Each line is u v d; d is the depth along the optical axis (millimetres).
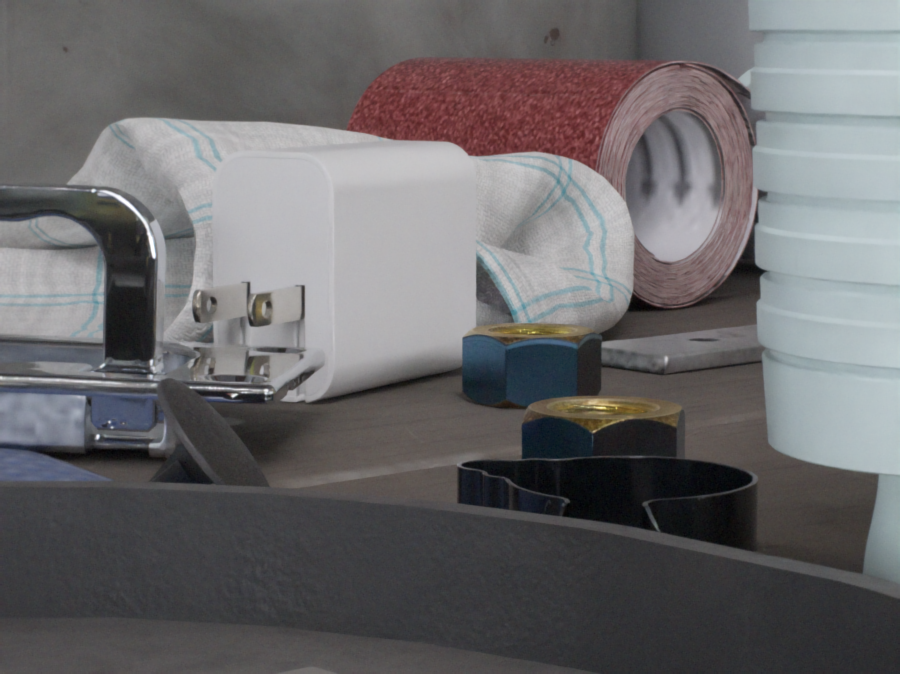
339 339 487
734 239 667
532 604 270
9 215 422
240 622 287
